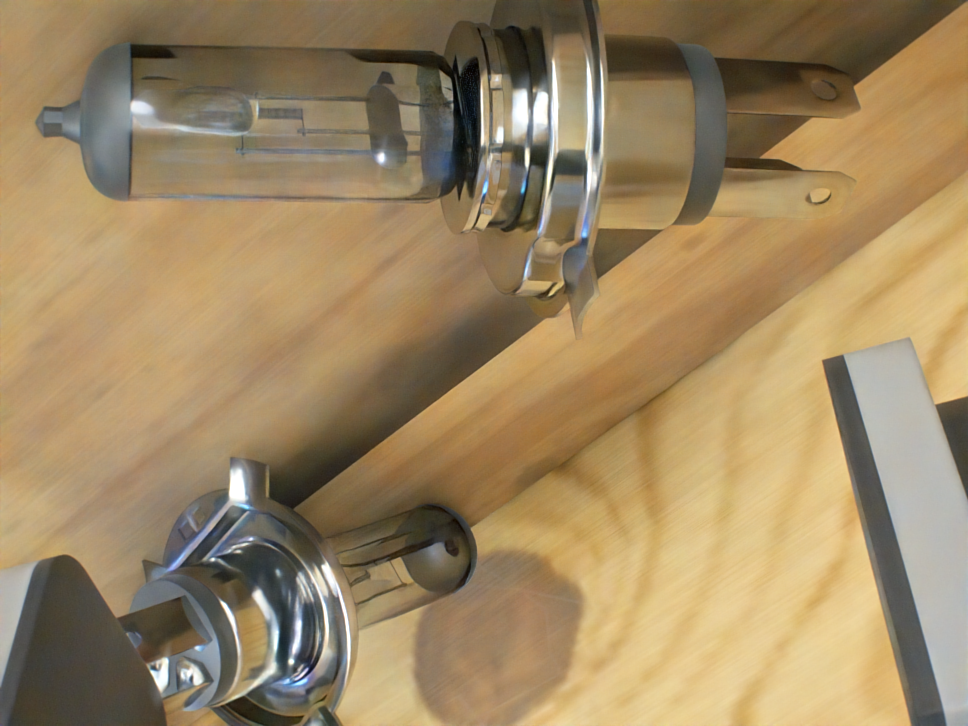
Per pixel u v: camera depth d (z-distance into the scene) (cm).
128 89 17.2
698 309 29.0
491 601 32.6
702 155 18.5
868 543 11.7
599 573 31.4
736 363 30.8
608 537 31.5
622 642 30.9
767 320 30.6
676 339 29.6
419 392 27.5
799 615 29.0
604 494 31.8
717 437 30.7
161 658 24.2
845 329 29.7
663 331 29.2
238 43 19.0
